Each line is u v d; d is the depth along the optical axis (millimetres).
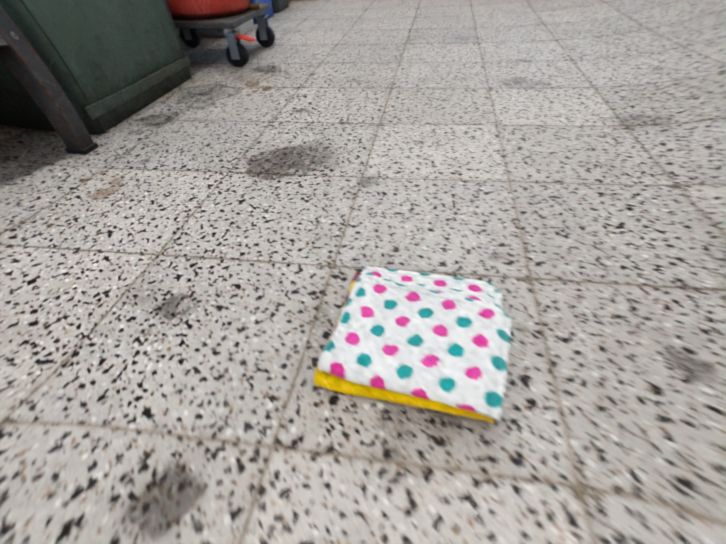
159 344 545
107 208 817
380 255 668
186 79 1460
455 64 1486
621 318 544
